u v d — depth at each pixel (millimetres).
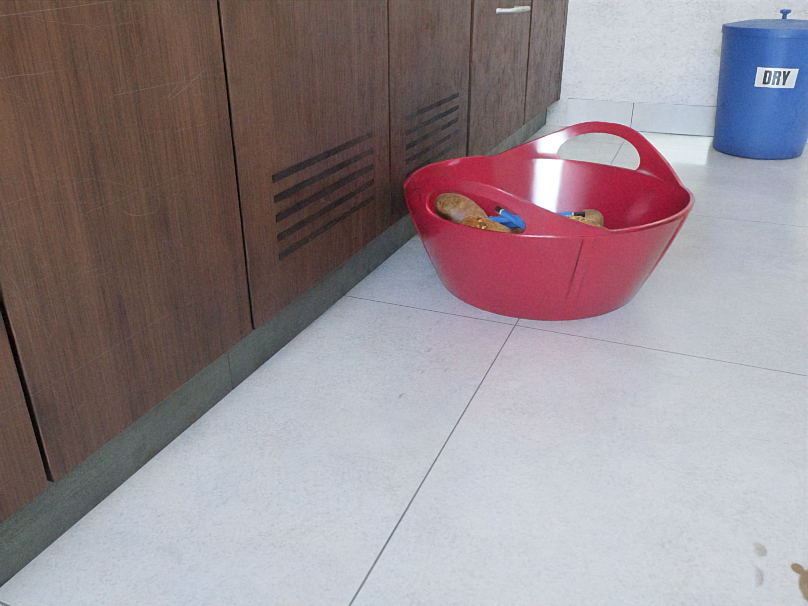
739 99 1751
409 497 635
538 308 931
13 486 492
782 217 1358
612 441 710
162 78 564
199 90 608
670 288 1054
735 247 1211
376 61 923
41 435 509
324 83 806
